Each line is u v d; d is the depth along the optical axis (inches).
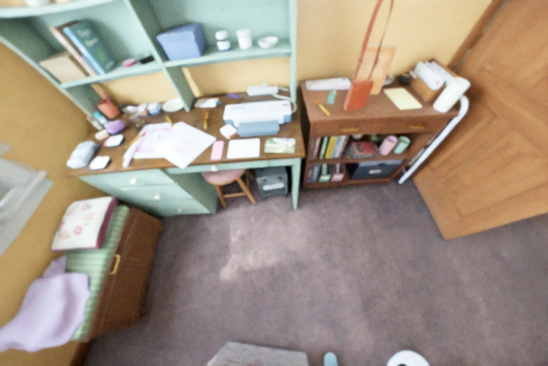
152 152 31.06
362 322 38.17
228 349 31.24
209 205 51.34
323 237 49.96
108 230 35.13
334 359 34.06
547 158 24.02
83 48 24.24
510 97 27.89
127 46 29.39
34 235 29.93
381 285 42.23
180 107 37.24
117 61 31.02
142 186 36.47
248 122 32.30
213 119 35.32
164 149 31.25
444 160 45.16
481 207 36.06
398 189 57.10
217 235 51.75
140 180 33.73
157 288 44.04
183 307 41.49
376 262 45.36
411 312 38.33
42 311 24.39
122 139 33.48
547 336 32.82
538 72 23.82
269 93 39.56
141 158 30.45
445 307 38.06
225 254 48.62
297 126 32.71
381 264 44.99
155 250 49.82
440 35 31.33
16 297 26.41
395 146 45.11
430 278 42.03
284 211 55.02
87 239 30.16
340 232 50.47
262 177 46.78
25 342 22.00
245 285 44.06
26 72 29.76
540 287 37.82
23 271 27.63
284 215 54.29
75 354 33.09
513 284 38.85
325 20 29.65
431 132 37.42
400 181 56.14
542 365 30.59
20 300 26.81
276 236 50.83
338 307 40.28
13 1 23.11
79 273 30.12
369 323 37.93
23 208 28.38
